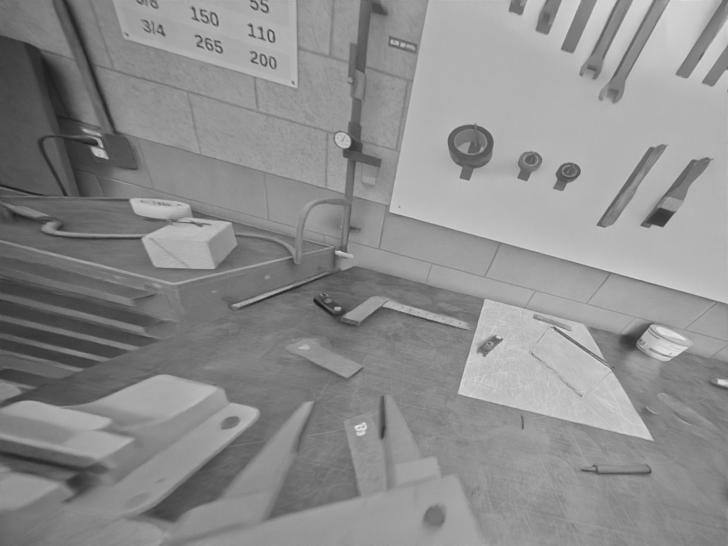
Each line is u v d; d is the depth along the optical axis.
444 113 0.616
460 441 0.375
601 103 0.576
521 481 0.343
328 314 0.585
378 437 0.343
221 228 0.599
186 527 0.062
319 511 0.065
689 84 0.543
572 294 0.877
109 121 0.714
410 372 0.480
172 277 0.487
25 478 0.165
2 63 0.622
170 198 0.835
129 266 0.484
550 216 0.724
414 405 0.413
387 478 0.095
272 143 0.710
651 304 0.867
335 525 0.062
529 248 0.783
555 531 0.299
